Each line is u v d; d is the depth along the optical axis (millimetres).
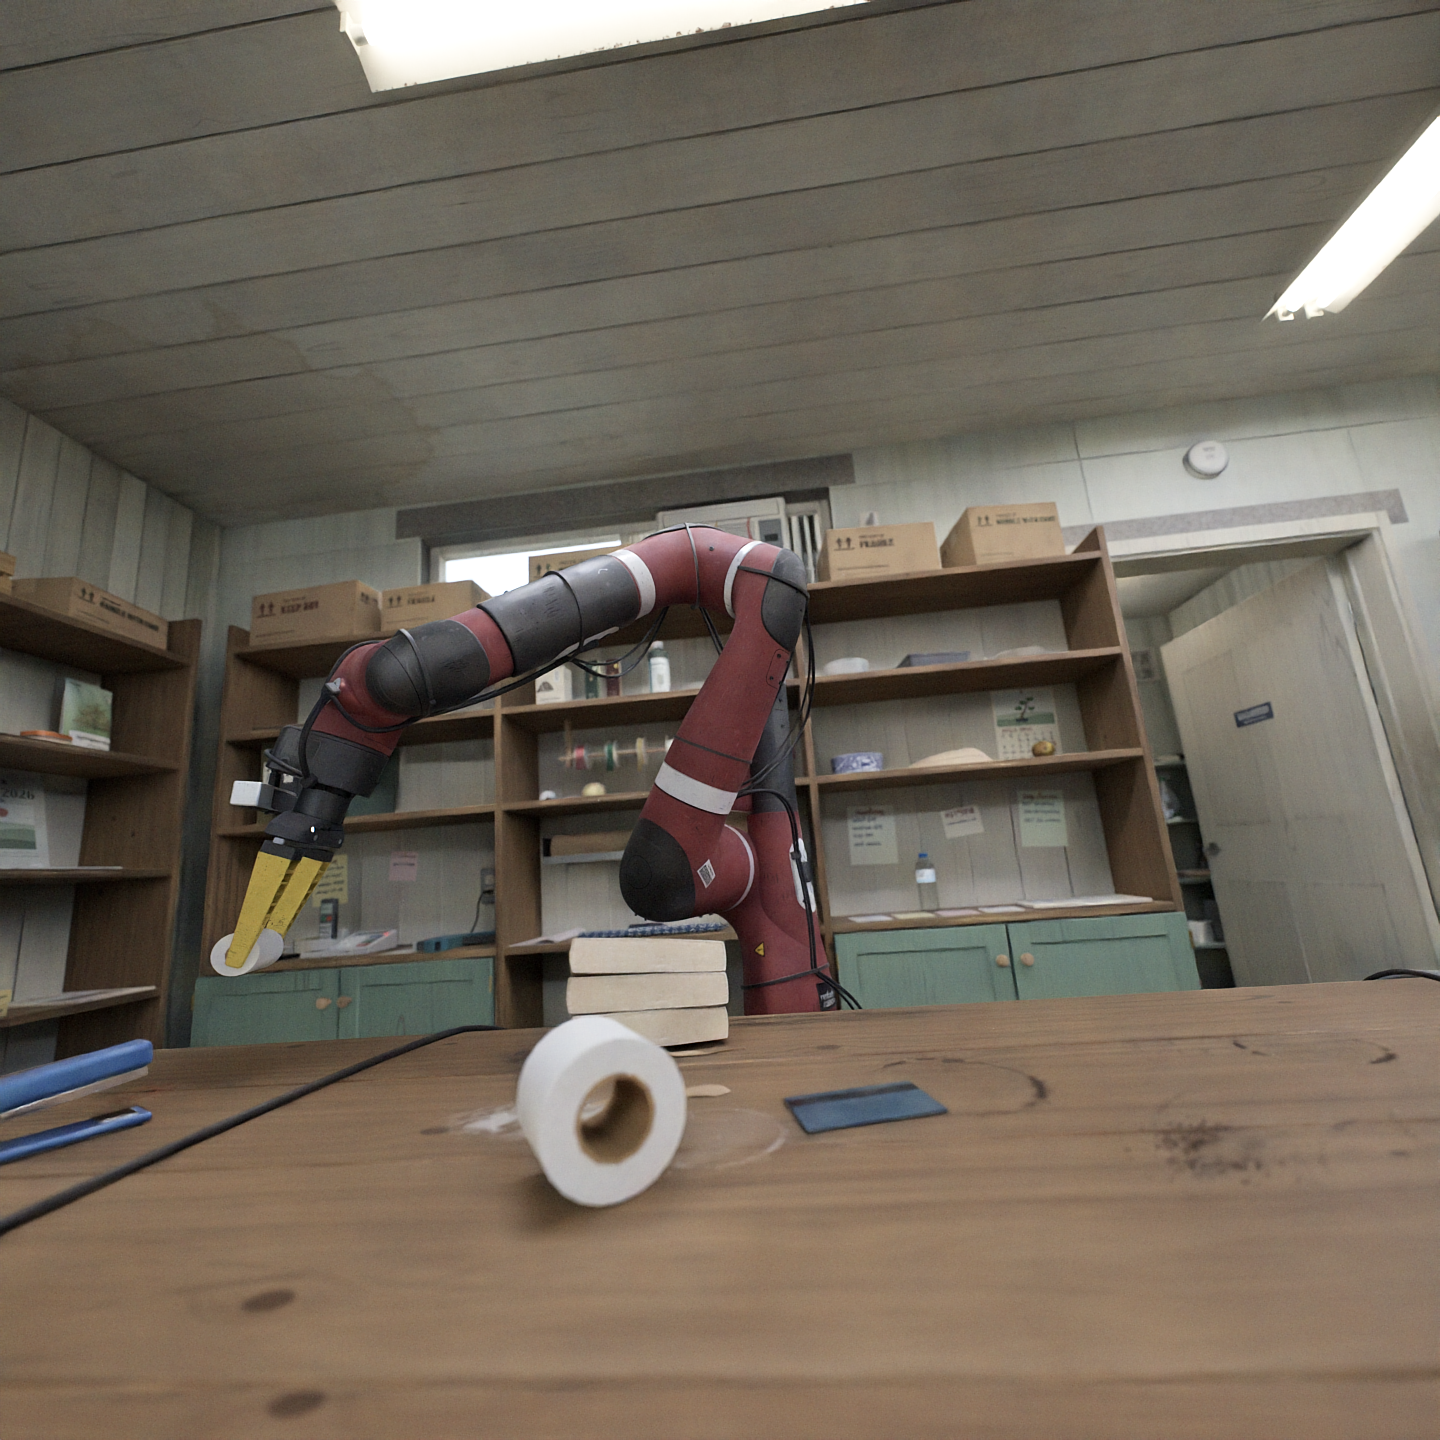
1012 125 1325
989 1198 268
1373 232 1578
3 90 1148
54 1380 204
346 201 1373
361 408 1957
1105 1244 232
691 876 784
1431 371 2150
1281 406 2197
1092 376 2055
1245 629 2607
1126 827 1822
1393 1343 178
